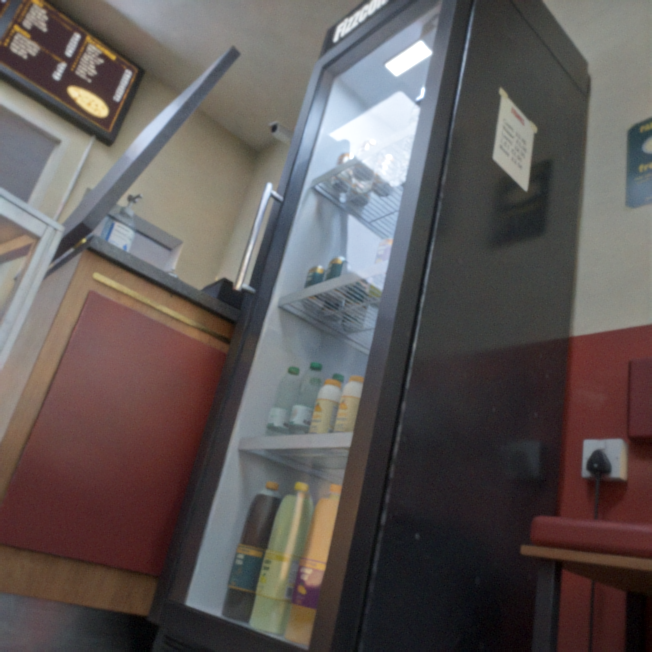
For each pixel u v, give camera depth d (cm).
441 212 127.0
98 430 141.6
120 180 153.1
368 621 97.0
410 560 105.3
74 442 137.7
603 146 177.3
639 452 133.7
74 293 143.7
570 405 150.9
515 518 127.7
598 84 189.0
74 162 307.7
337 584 95.5
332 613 93.8
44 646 128.6
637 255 154.2
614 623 123.5
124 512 142.7
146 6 302.3
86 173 311.0
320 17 286.1
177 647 126.1
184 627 121.4
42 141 309.7
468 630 112.5
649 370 135.6
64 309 141.6
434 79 136.5
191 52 323.6
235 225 365.3
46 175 297.2
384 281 119.2
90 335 143.8
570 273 161.2
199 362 161.8
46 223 143.4
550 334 149.2
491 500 123.2
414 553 106.2
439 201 127.5
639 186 162.1
